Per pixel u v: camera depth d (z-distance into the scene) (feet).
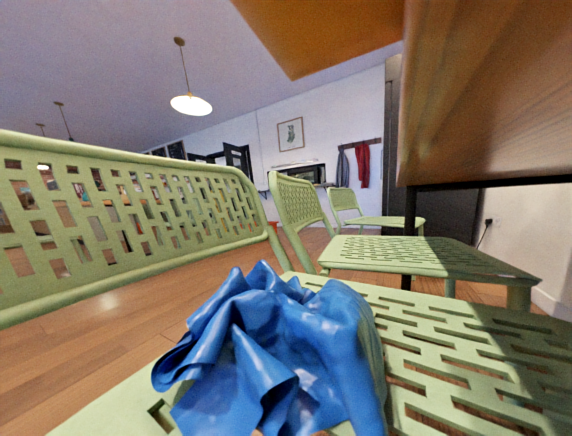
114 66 7.056
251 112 11.100
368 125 8.442
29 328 2.682
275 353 0.580
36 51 6.226
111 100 9.221
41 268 0.579
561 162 0.969
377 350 0.543
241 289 0.673
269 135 10.921
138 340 2.316
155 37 5.950
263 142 11.229
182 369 0.496
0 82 7.573
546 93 0.247
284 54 0.290
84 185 0.713
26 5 4.845
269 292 0.642
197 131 13.595
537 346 0.612
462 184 2.313
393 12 0.233
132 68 7.205
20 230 0.562
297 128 9.990
